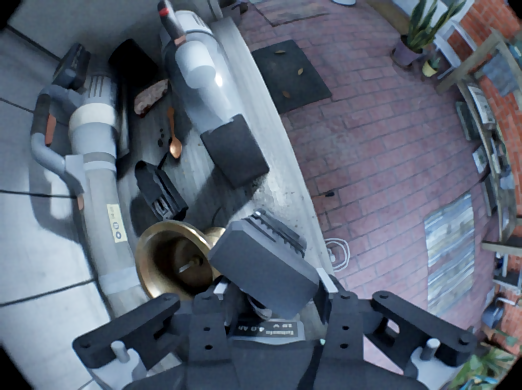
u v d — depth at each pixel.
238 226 0.097
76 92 0.196
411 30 0.710
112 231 0.216
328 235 1.020
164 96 0.319
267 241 0.097
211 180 0.290
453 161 0.932
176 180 0.297
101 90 0.234
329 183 1.045
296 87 1.114
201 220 0.286
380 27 1.088
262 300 0.089
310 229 0.265
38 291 0.108
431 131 0.976
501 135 0.625
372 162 1.022
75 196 0.272
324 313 0.080
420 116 0.996
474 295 0.758
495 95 0.564
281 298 0.088
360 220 1.004
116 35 0.255
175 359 0.199
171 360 0.192
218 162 0.224
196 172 0.294
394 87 1.037
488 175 0.808
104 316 0.227
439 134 0.964
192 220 0.288
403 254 0.943
